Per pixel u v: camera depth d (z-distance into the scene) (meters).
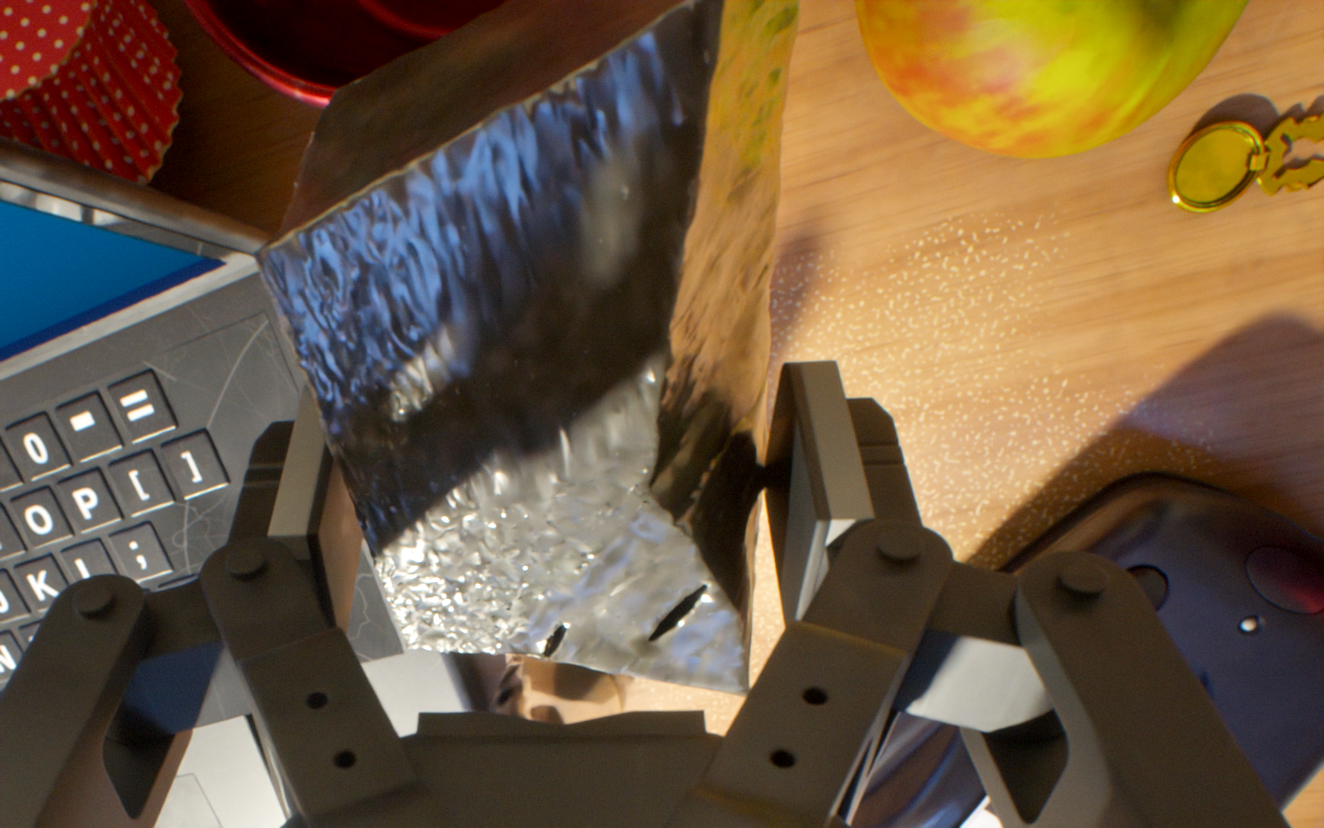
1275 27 0.247
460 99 0.144
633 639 0.164
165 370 0.342
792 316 0.303
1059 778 0.135
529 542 0.155
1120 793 0.111
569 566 0.157
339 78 0.233
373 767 0.115
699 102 0.116
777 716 0.113
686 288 0.133
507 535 0.155
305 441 0.159
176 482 0.361
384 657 0.378
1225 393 0.287
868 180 0.282
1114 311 0.284
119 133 0.278
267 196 0.322
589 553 0.155
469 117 0.133
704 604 0.159
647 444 0.143
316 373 0.142
